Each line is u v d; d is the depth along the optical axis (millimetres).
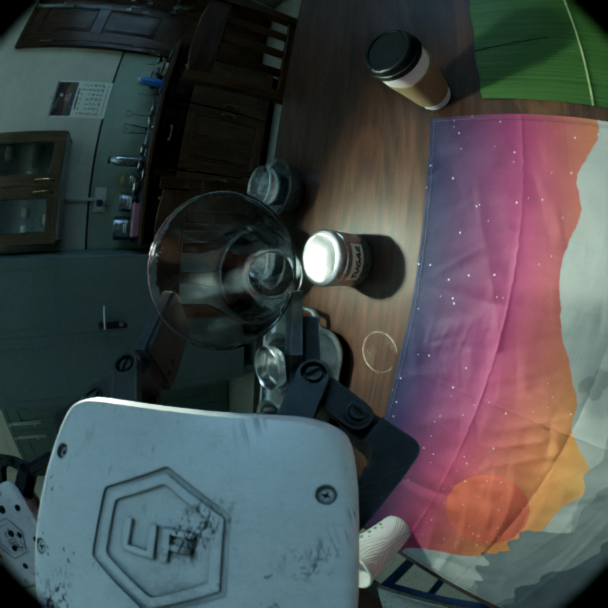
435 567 270
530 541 176
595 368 161
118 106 1415
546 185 190
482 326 258
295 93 464
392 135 322
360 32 327
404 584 1073
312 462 65
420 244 310
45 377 1149
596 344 162
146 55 1373
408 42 174
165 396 2190
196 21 1445
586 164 152
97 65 1171
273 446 68
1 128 862
